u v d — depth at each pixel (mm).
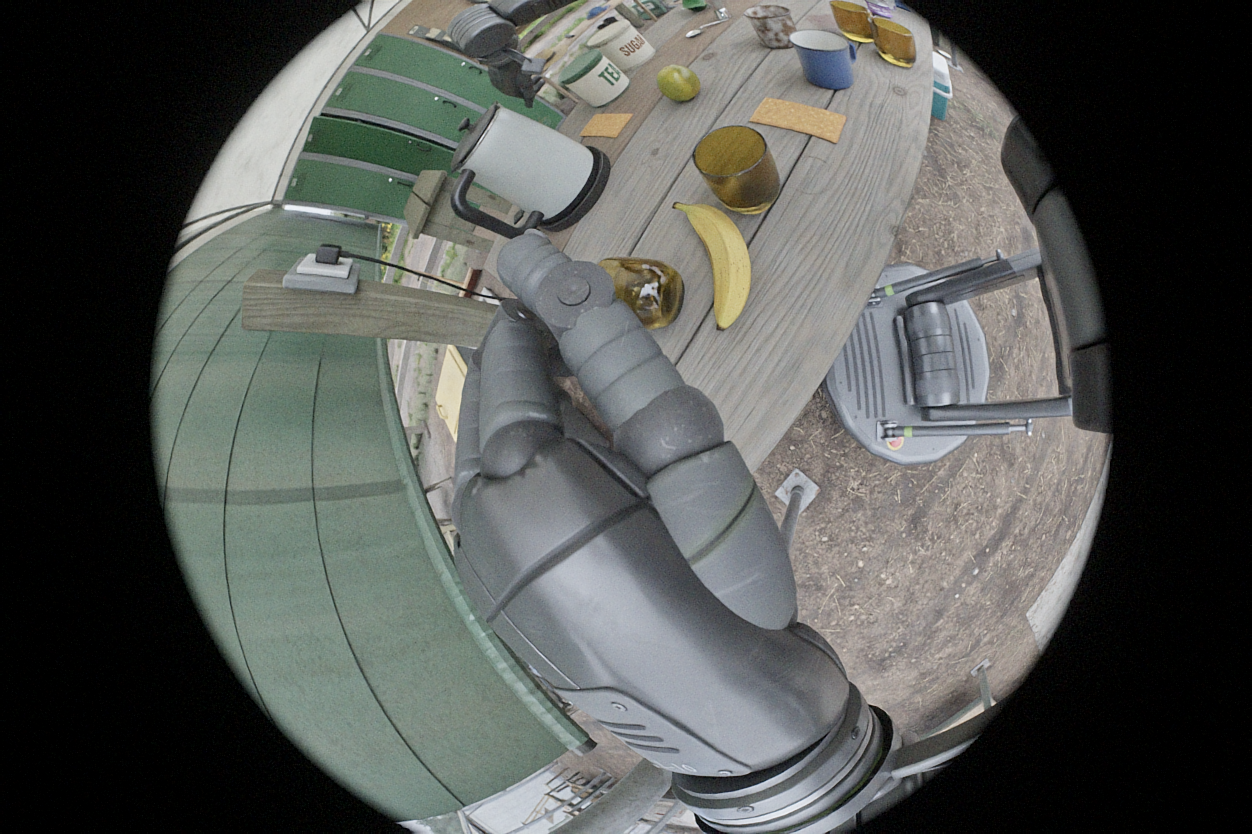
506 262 62
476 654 182
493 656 184
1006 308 377
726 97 271
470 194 803
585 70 305
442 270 2759
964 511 500
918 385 445
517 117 264
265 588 69
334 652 88
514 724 135
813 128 210
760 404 282
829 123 196
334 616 116
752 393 287
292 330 211
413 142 914
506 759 97
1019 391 363
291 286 174
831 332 239
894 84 109
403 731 71
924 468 622
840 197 215
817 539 828
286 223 564
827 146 209
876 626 631
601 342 55
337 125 467
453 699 129
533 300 63
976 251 428
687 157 319
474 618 205
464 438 64
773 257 268
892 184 174
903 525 648
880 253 200
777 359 271
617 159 388
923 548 584
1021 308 321
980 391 371
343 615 125
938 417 393
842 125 187
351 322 287
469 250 2349
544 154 315
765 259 273
